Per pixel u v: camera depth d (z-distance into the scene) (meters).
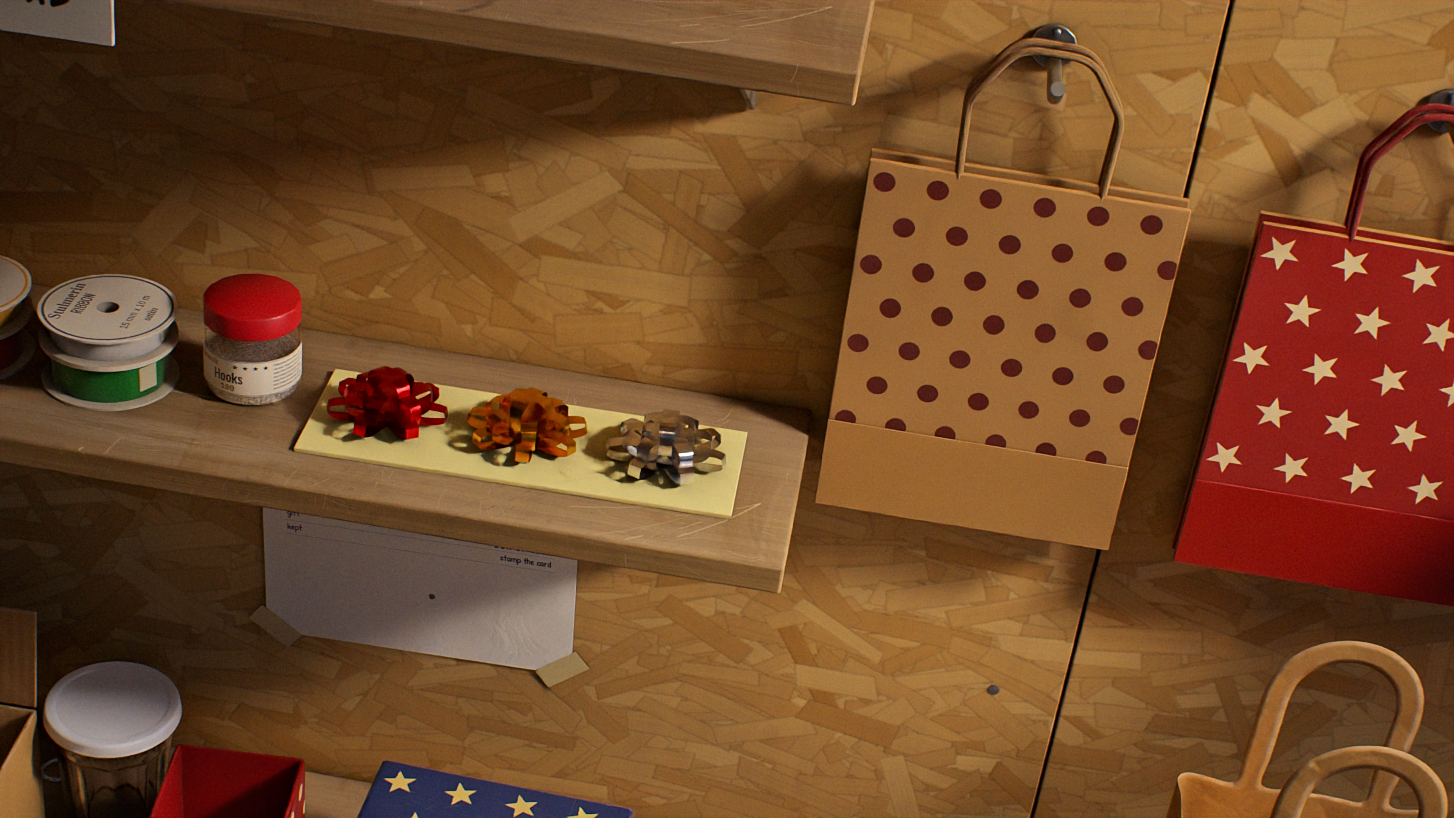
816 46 1.030
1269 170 1.212
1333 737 1.408
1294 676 1.274
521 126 1.255
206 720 1.520
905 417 1.284
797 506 1.366
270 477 1.200
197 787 1.428
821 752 1.466
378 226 1.300
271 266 1.323
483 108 1.252
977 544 1.364
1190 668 1.393
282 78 1.257
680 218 1.273
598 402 1.306
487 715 1.485
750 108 1.220
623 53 1.018
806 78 1.013
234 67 1.257
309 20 1.029
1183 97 1.196
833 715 1.448
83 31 1.042
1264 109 1.193
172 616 1.475
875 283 1.241
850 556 1.381
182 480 1.202
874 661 1.421
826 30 1.049
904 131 1.227
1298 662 1.269
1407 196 1.209
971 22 1.189
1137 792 1.451
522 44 1.022
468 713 1.486
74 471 1.208
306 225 1.306
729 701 1.453
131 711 1.398
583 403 1.303
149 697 1.412
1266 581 1.352
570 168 1.265
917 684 1.426
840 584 1.393
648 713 1.467
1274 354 1.232
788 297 1.291
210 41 1.251
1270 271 1.206
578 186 1.270
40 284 1.350
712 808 1.503
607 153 1.257
